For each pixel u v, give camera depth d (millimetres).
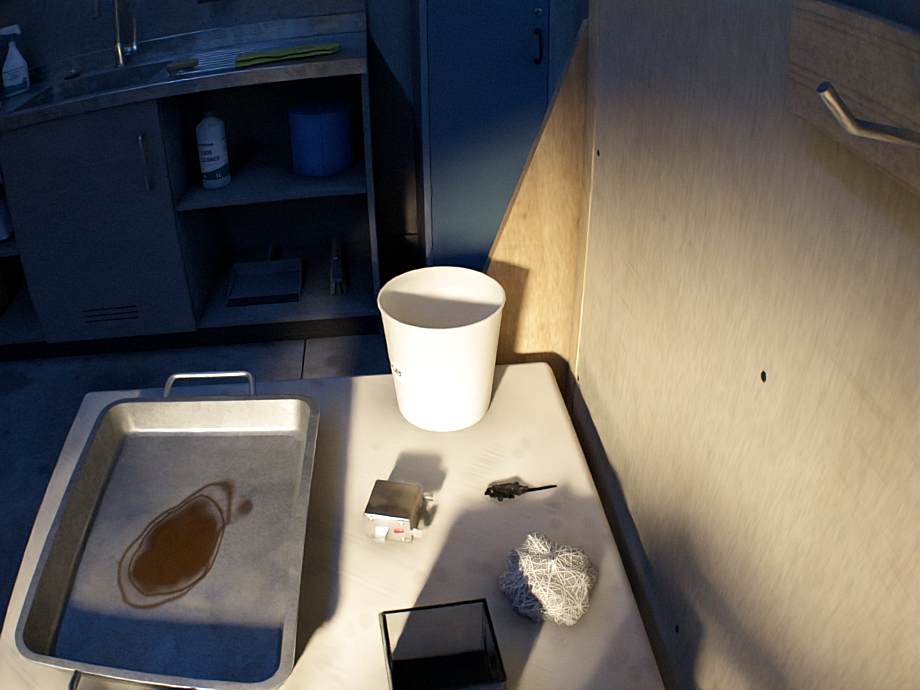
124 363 2184
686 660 557
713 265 495
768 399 424
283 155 2280
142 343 2230
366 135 1912
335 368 2161
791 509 393
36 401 1999
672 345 588
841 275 332
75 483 641
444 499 698
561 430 783
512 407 819
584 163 802
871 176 293
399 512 644
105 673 456
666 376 606
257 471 724
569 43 2324
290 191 1996
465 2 1800
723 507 495
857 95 266
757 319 434
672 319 584
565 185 824
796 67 314
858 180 305
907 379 278
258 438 769
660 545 631
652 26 546
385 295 773
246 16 2134
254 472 723
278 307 2237
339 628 564
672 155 548
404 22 2227
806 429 377
